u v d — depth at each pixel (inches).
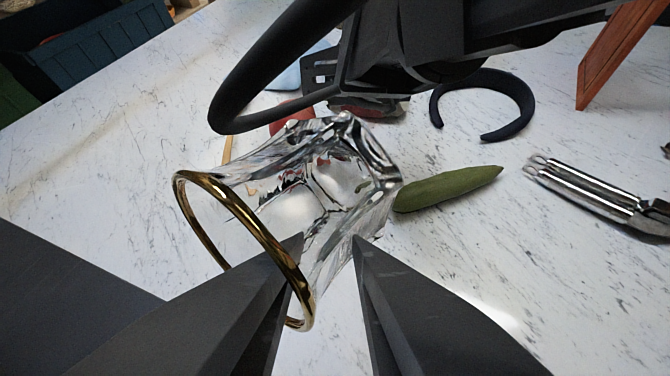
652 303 10.42
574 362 9.47
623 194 12.38
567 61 20.55
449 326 2.02
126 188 15.63
